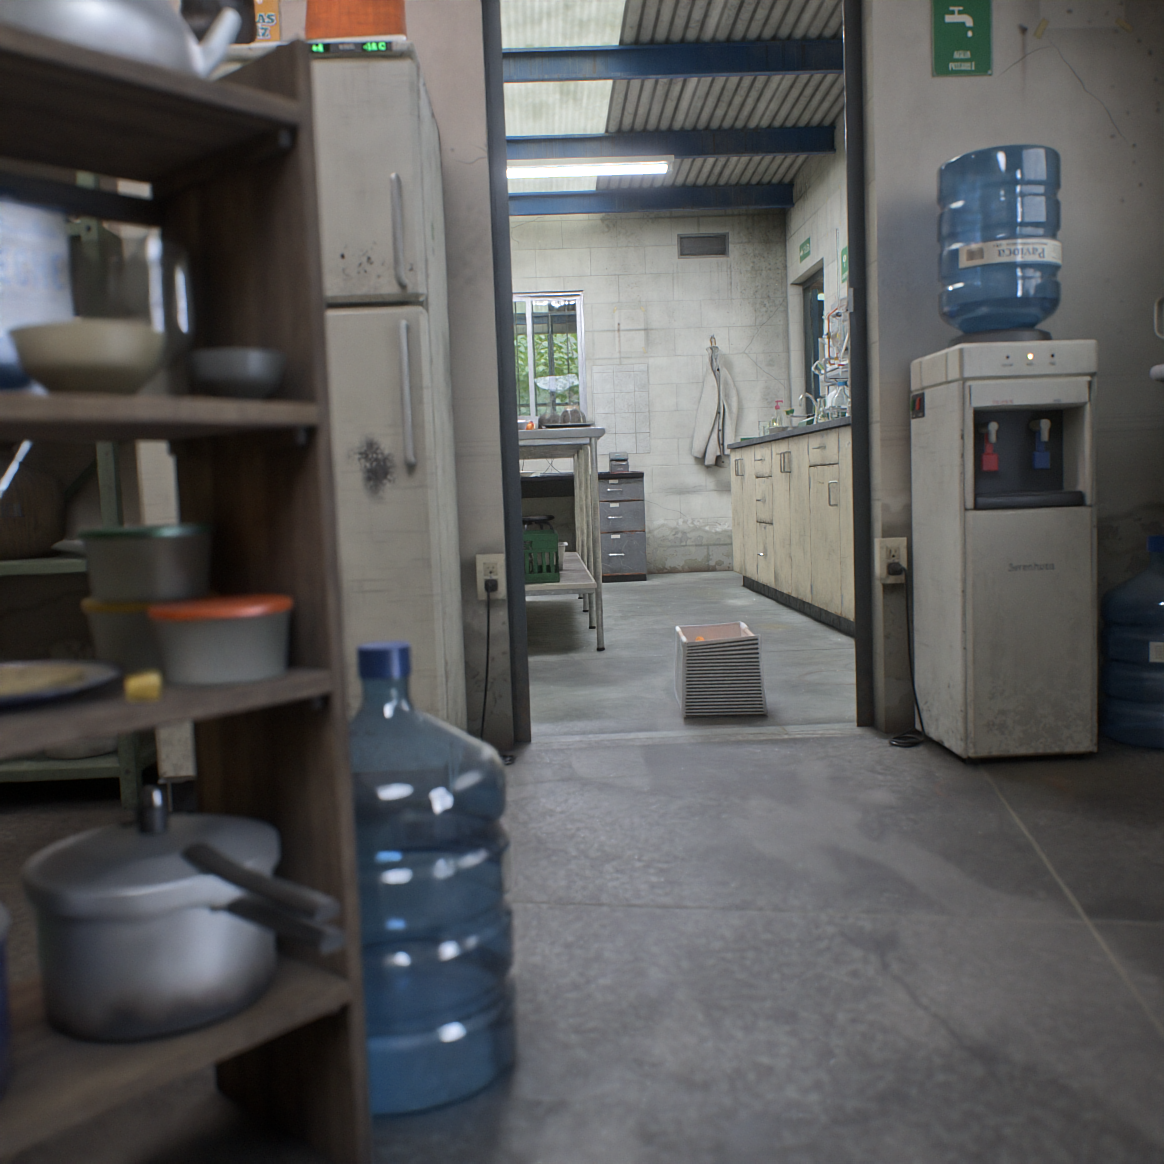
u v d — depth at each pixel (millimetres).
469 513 2792
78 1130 1186
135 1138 1167
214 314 1127
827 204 6972
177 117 972
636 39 5478
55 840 2224
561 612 5958
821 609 5141
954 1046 1289
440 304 2485
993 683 2488
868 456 2906
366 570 2185
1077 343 2435
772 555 5893
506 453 2871
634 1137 1134
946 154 2759
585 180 7617
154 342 921
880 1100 1184
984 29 2736
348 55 2114
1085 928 1606
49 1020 992
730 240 8116
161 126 993
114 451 2374
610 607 6110
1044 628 2482
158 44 961
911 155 2757
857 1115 1158
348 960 1069
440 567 2251
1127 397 2819
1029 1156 1078
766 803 2288
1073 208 2779
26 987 1080
